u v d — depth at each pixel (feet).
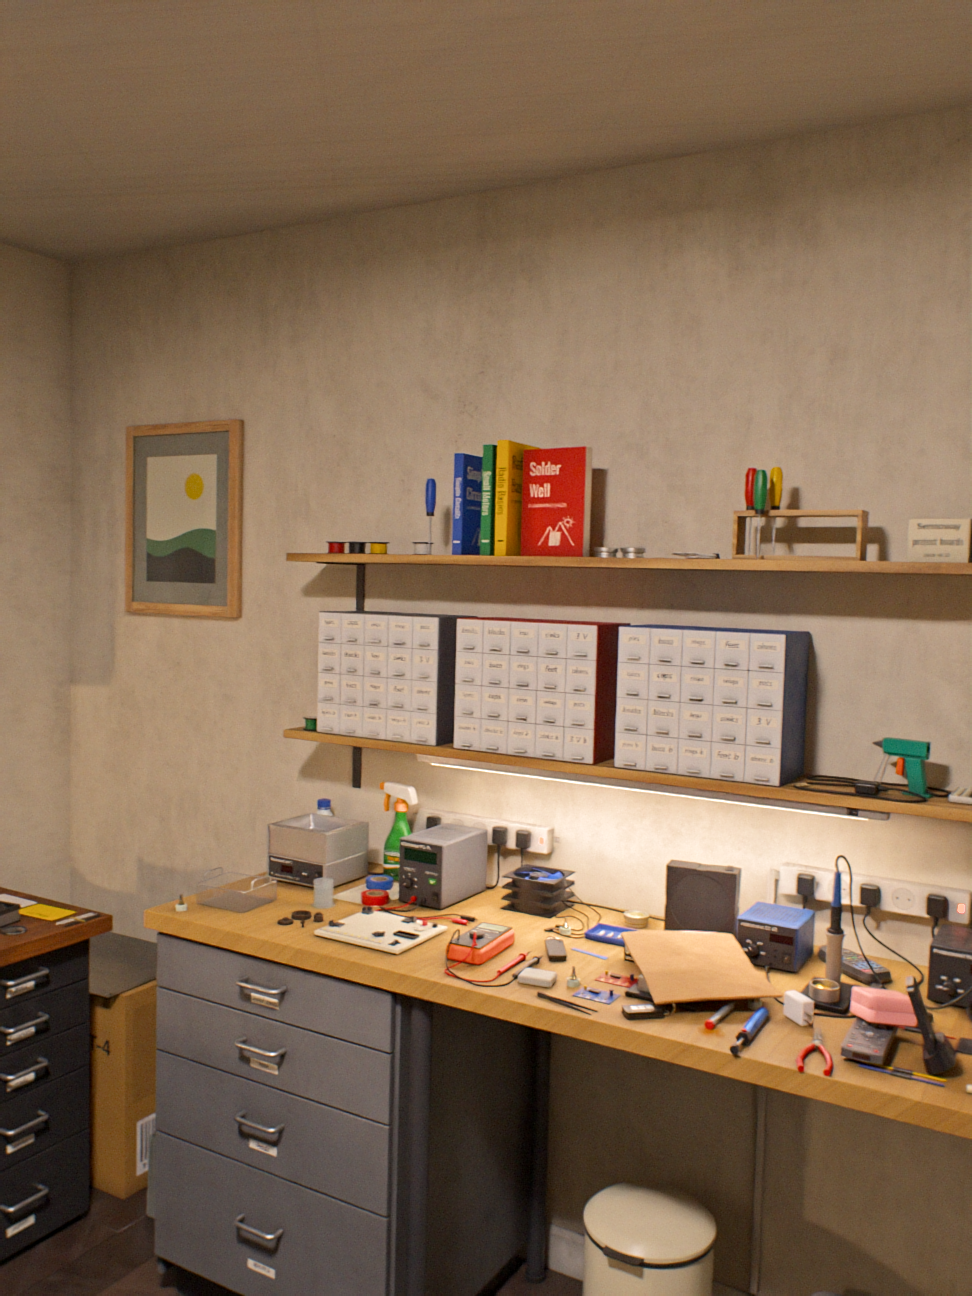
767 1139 7.512
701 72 6.283
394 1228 6.800
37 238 9.803
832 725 7.178
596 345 7.904
